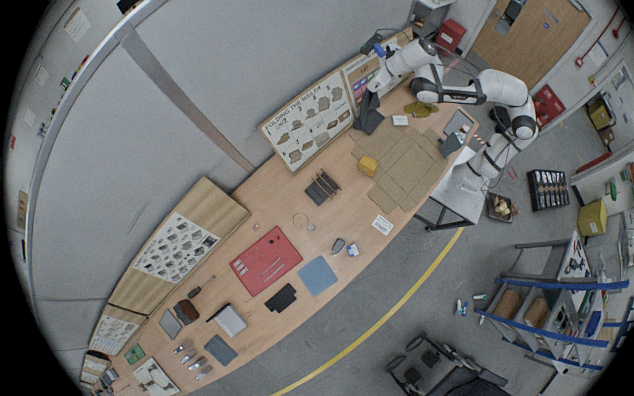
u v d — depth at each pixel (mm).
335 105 953
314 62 754
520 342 1086
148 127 399
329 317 1530
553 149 2052
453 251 1690
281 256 891
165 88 372
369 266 1669
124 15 994
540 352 697
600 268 415
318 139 999
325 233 928
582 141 2160
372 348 1427
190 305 773
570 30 755
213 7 316
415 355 1380
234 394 1169
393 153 1043
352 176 1009
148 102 356
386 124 1093
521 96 455
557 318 592
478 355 1299
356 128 1078
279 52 589
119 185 399
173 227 683
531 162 1974
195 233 776
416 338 1372
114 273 513
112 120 285
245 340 753
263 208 959
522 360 1133
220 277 851
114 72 224
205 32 354
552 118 1731
